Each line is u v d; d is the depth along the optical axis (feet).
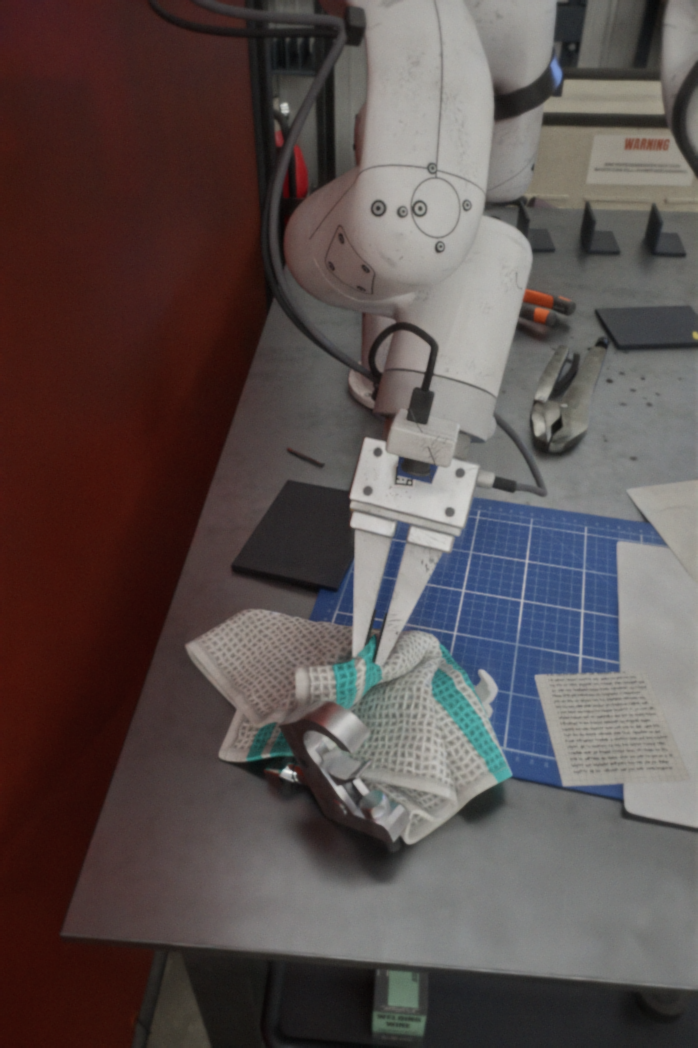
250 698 1.976
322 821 1.800
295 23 1.385
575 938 1.611
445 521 1.677
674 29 2.116
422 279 1.431
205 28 1.433
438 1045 3.201
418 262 1.397
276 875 1.708
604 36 11.137
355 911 1.652
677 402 3.075
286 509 2.571
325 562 2.378
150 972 3.290
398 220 1.361
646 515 2.567
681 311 3.591
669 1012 3.198
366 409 3.045
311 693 1.714
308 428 2.952
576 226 4.387
